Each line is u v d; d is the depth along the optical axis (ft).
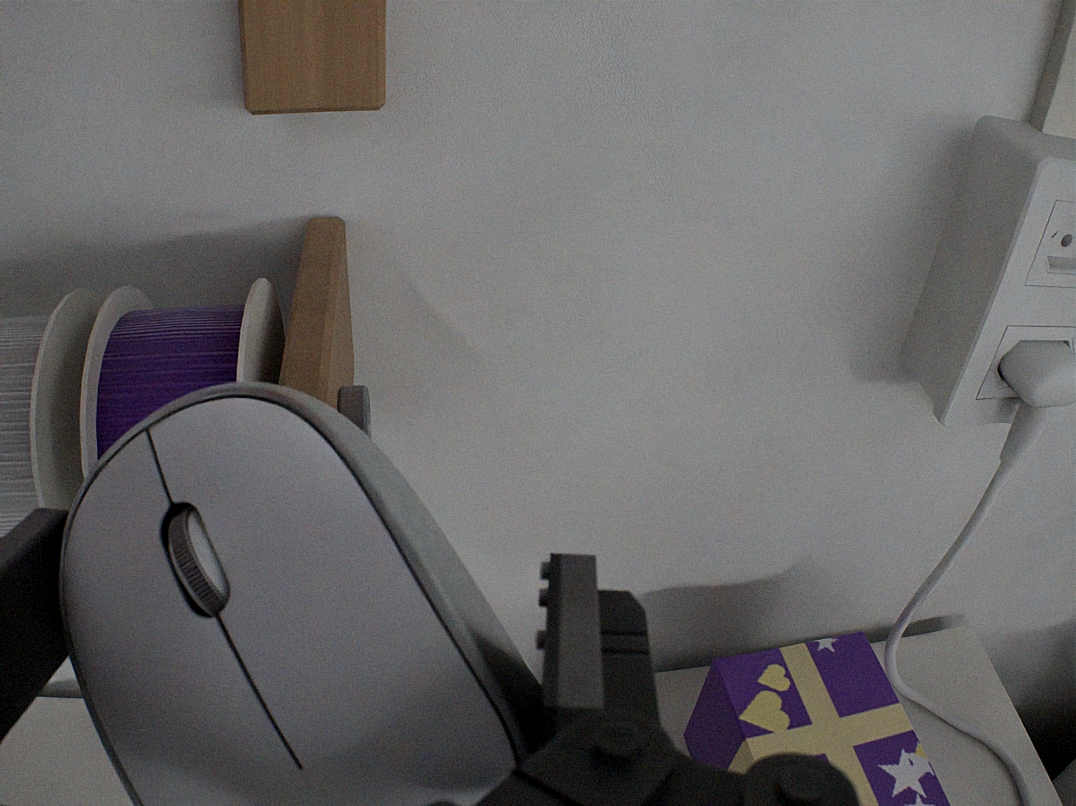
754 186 0.912
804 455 1.203
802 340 1.064
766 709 1.132
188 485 0.372
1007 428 1.246
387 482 0.380
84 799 1.129
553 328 0.995
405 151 0.827
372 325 0.953
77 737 1.212
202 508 0.366
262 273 0.888
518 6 0.749
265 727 0.337
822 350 1.080
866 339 1.080
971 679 1.444
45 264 0.828
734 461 1.187
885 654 1.325
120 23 0.686
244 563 0.355
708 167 0.889
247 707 0.339
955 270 0.964
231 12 0.705
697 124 0.855
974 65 0.842
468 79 0.789
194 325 0.658
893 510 1.325
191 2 0.690
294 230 0.862
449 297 0.946
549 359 1.023
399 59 0.765
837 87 0.845
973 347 0.933
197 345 0.642
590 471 1.155
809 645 1.223
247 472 0.371
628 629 0.363
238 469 0.372
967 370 0.953
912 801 1.016
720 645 1.493
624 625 0.366
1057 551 1.521
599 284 0.966
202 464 0.375
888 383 1.138
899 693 1.419
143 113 0.749
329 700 0.339
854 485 1.266
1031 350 0.931
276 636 0.345
